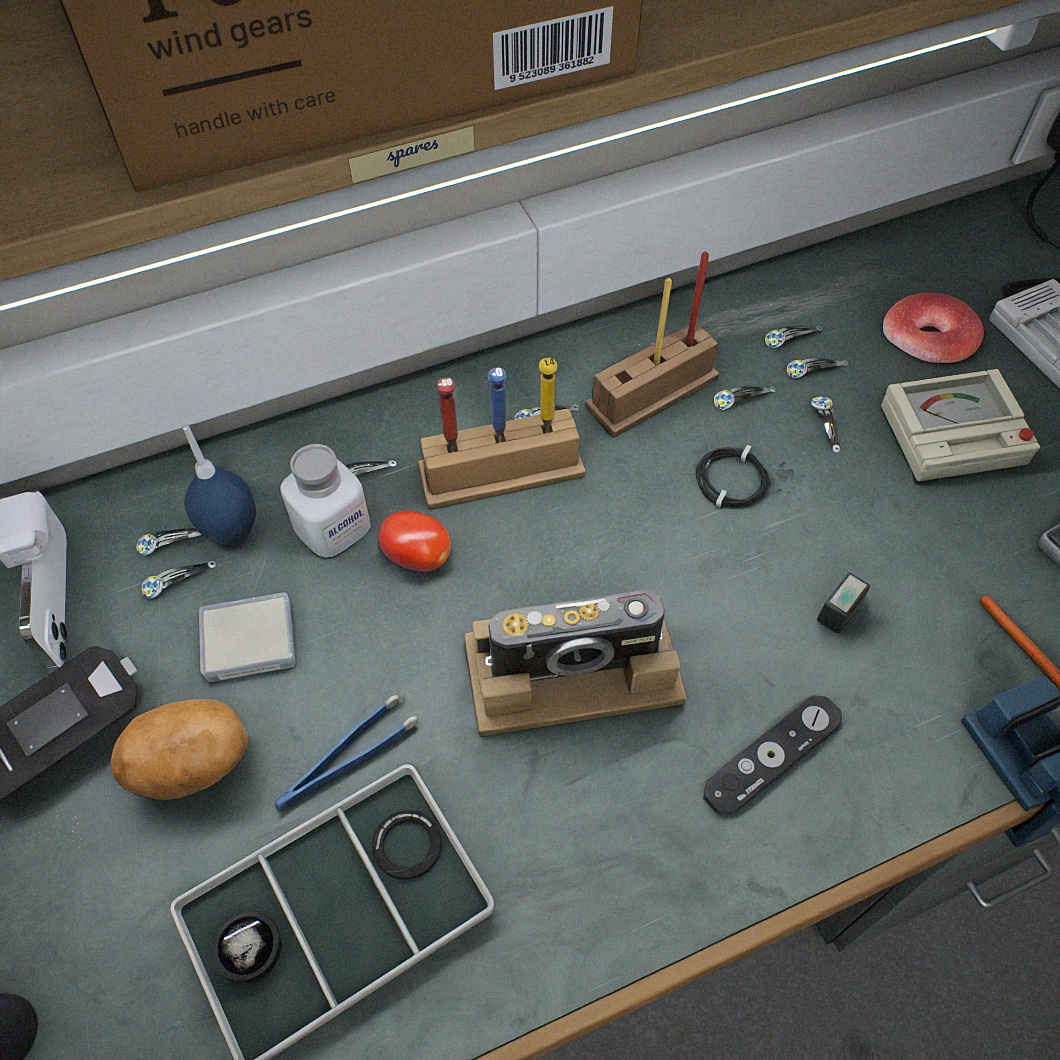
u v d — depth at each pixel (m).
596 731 0.830
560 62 0.553
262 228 0.569
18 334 0.823
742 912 0.753
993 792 0.802
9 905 0.756
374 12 0.493
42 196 0.520
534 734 0.829
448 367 1.045
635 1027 1.494
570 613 0.781
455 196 0.893
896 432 0.986
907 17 0.621
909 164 1.034
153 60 0.472
